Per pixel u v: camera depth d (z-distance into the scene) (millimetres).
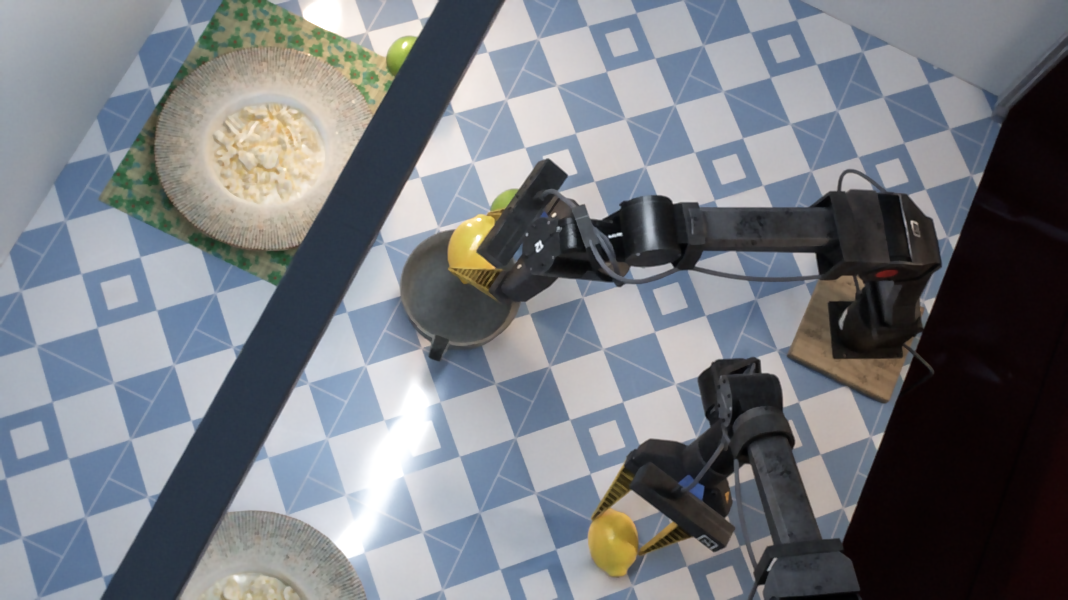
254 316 1844
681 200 1983
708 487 1669
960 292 2985
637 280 1443
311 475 1794
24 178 1755
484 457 1834
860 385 1924
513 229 1522
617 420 1875
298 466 1795
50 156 1802
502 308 1854
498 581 1790
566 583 1802
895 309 1756
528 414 1859
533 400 1866
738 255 1971
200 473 824
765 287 1963
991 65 2052
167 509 815
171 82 1920
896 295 1709
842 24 2107
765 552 1424
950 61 2084
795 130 2043
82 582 1715
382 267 1889
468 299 1866
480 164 1954
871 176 2039
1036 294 3010
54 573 1713
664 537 1765
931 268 1600
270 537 1717
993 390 2930
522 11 2034
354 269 875
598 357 1897
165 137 1843
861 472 1904
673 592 1818
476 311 1862
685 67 2046
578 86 2012
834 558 1420
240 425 836
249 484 1779
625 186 1977
